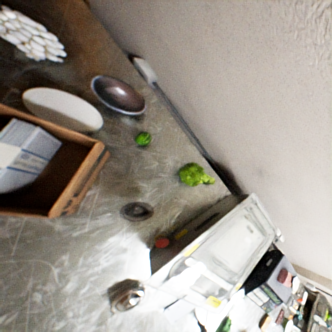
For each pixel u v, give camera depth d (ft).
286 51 1.078
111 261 1.617
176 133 2.112
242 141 2.073
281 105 1.388
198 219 2.190
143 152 1.821
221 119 1.991
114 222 1.631
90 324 1.506
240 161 2.467
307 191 2.059
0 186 0.983
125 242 1.704
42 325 1.289
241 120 1.802
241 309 3.183
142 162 1.814
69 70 1.379
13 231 1.180
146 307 1.869
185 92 2.008
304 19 0.915
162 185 1.986
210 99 1.841
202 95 1.869
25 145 1.012
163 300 2.017
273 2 0.937
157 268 1.332
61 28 1.341
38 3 1.250
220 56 1.379
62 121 1.241
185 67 1.702
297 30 0.967
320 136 1.391
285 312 4.720
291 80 1.193
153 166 1.903
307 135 1.457
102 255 1.563
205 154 3.010
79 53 1.423
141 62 1.956
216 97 1.763
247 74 1.358
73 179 1.125
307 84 1.151
